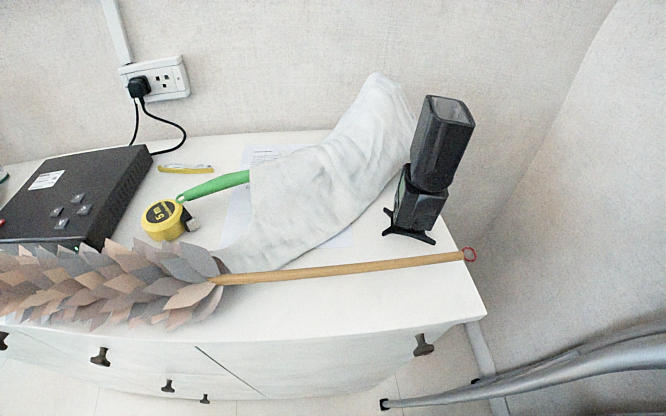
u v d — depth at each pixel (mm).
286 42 419
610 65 374
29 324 230
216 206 380
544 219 634
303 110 519
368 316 271
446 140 224
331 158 352
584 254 497
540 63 450
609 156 413
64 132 469
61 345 319
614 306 402
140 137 517
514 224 759
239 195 397
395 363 468
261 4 368
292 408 826
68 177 358
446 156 236
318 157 351
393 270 311
